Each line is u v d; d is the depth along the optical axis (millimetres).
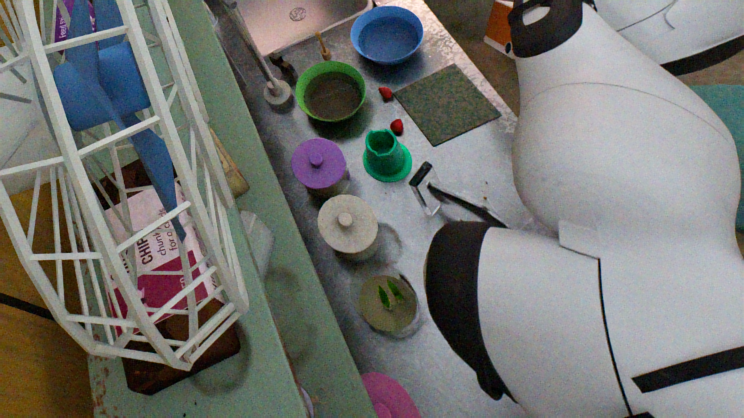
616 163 441
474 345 468
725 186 452
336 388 753
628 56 537
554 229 476
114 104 345
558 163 458
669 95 500
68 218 313
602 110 479
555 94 517
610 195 439
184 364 276
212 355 510
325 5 1641
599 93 497
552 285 442
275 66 1429
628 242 442
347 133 1263
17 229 228
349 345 1054
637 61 533
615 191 438
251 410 506
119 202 616
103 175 696
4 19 327
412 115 1224
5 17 327
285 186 1255
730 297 419
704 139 470
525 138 497
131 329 343
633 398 418
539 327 439
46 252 689
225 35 1546
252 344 532
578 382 432
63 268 709
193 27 1174
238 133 1001
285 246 868
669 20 660
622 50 543
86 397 637
